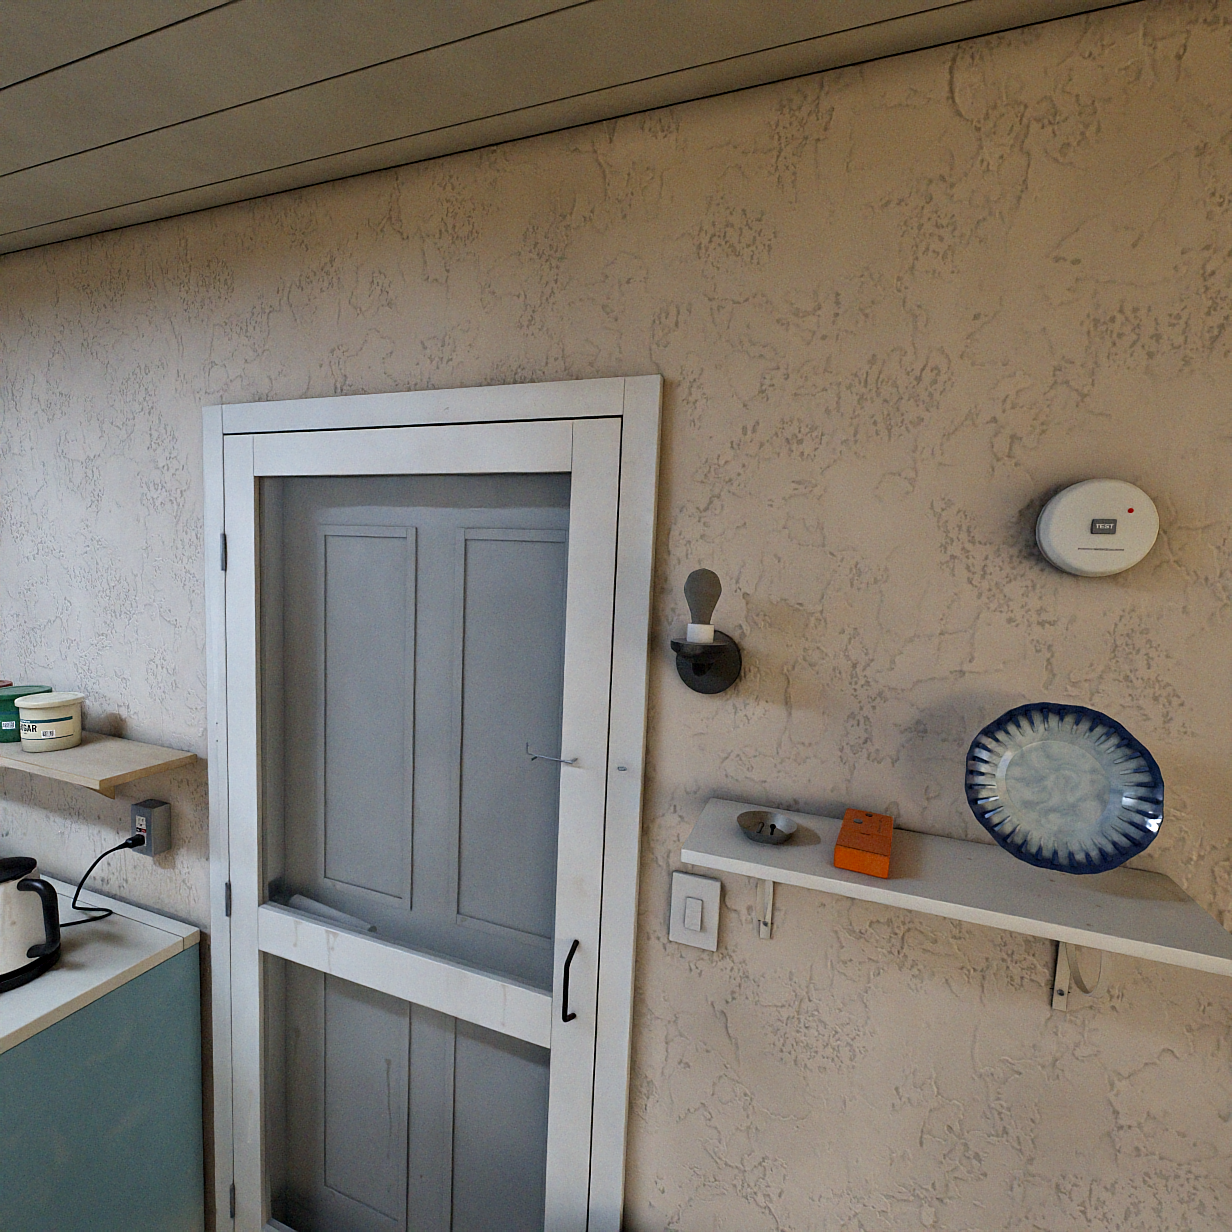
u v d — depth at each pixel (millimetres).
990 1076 894
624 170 987
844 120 873
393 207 1141
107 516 1479
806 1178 998
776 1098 1006
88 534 1508
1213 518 762
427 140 1057
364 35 849
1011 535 838
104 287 1427
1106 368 789
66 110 1021
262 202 1248
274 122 1029
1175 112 748
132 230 1382
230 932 1405
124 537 1463
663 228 972
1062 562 788
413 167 1121
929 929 908
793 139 898
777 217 913
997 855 835
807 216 898
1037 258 806
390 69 906
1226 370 748
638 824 1035
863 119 865
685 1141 1068
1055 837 745
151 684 1467
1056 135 790
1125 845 712
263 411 1258
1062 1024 857
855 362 890
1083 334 795
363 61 894
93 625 1526
